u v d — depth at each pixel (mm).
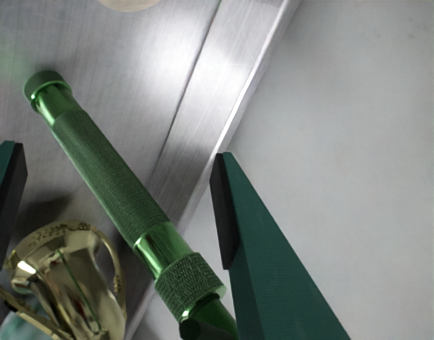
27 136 305
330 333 85
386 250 320
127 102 344
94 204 410
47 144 321
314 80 339
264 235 102
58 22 260
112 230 463
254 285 91
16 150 110
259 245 99
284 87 361
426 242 297
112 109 339
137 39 307
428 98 280
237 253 103
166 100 373
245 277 96
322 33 328
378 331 336
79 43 279
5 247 100
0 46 248
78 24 270
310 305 89
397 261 315
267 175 391
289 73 355
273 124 376
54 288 334
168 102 376
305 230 371
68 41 273
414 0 277
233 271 106
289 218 381
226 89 340
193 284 191
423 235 298
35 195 351
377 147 311
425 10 273
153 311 577
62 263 344
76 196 385
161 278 197
